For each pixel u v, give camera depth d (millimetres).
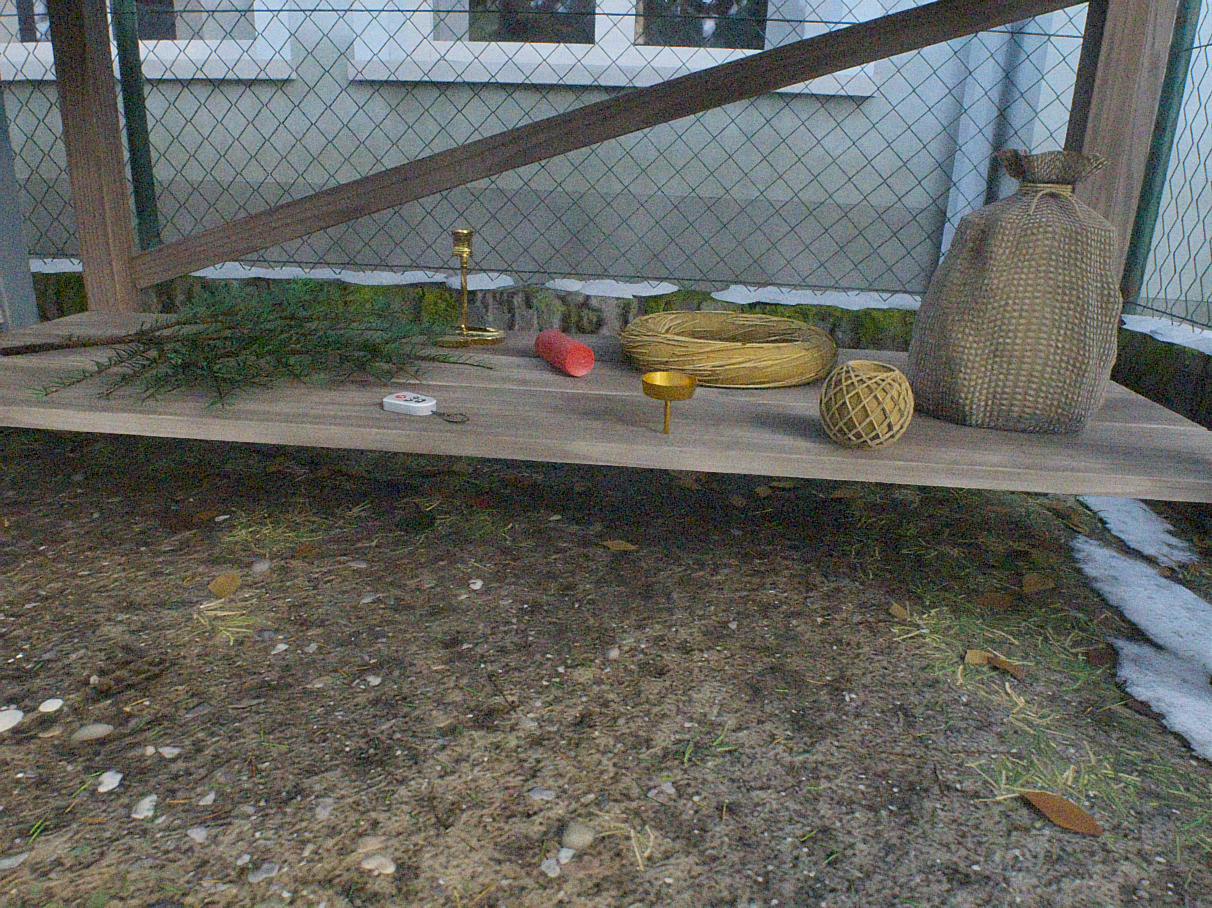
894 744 632
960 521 1056
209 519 975
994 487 669
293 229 1146
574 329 1354
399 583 847
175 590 812
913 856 525
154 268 1182
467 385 850
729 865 515
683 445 687
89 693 649
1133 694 692
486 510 1034
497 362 945
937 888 500
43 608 767
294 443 708
